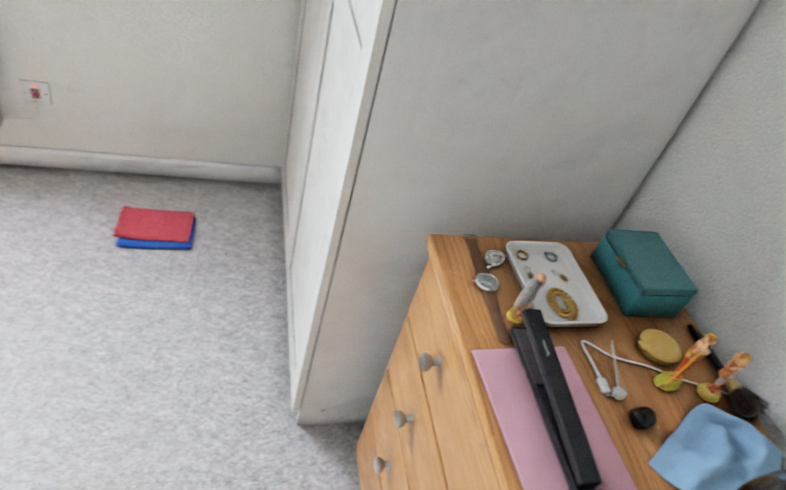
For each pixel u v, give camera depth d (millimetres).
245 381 1664
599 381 847
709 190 1018
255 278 1947
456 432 868
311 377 1450
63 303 1718
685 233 1066
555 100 984
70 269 1811
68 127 2032
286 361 1741
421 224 1138
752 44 948
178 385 1612
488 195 1113
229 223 2107
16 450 1399
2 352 1567
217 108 2071
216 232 2061
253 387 1656
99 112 2012
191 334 1737
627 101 1010
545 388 801
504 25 874
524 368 826
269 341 1779
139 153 2149
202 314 1797
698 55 967
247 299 1876
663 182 1126
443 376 928
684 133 1081
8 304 1675
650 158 1113
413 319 1087
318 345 1362
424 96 937
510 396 794
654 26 917
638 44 935
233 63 1965
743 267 944
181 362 1664
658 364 903
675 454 784
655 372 892
